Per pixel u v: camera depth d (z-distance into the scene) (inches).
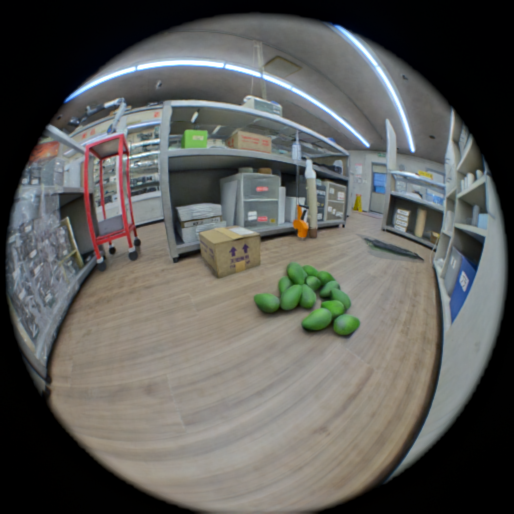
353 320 13.44
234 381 10.46
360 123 82.36
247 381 10.51
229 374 11.05
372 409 6.17
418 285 20.48
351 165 178.30
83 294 17.93
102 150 19.27
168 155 21.32
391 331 13.05
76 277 17.80
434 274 23.63
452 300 8.95
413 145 66.44
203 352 12.94
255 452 4.94
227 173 49.66
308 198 41.74
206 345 13.72
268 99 75.55
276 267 28.79
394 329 13.18
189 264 30.23
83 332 10.76
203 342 14.03
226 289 22.59
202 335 14.84
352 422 5.83
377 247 40.58
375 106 46.03
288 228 44.92
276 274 26.47
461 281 7.17
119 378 8.02
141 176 78.01
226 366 11.76
